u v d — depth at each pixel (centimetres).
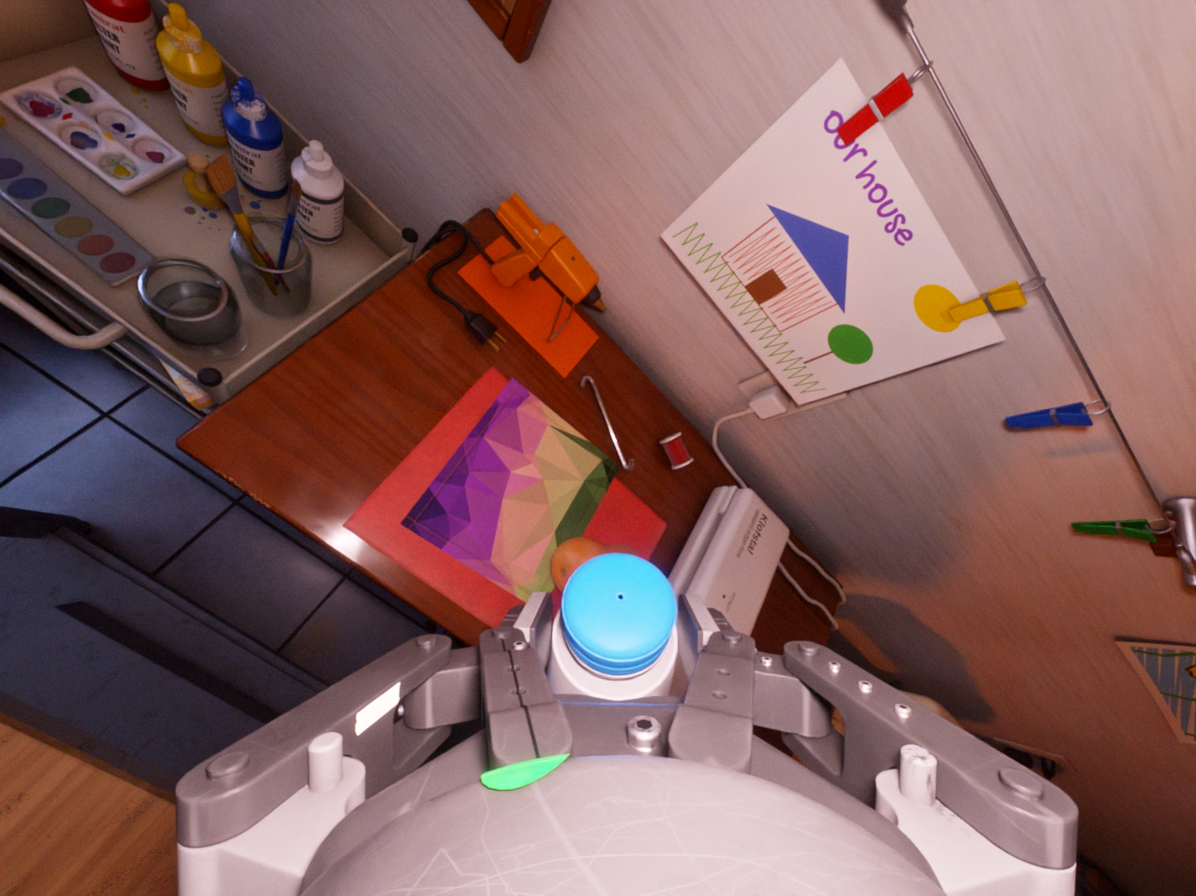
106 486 96.1
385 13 44.9
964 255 35.5
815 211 31.9
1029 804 6.4
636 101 39.3
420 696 11.0
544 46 39.7
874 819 6.3
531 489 50.4
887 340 36.2
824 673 10.2
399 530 42.9
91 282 50.3
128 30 49.3
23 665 70.4
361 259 65.8
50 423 93.4
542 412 52.8
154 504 99.5
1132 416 37.9
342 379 42.6
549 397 53.9
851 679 9.9
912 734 8.0
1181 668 55.5
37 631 71.7
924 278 31.6
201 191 55.3
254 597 105.7
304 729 7.9
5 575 77.4
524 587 48.0
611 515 55.5
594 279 47.1
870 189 29.3
